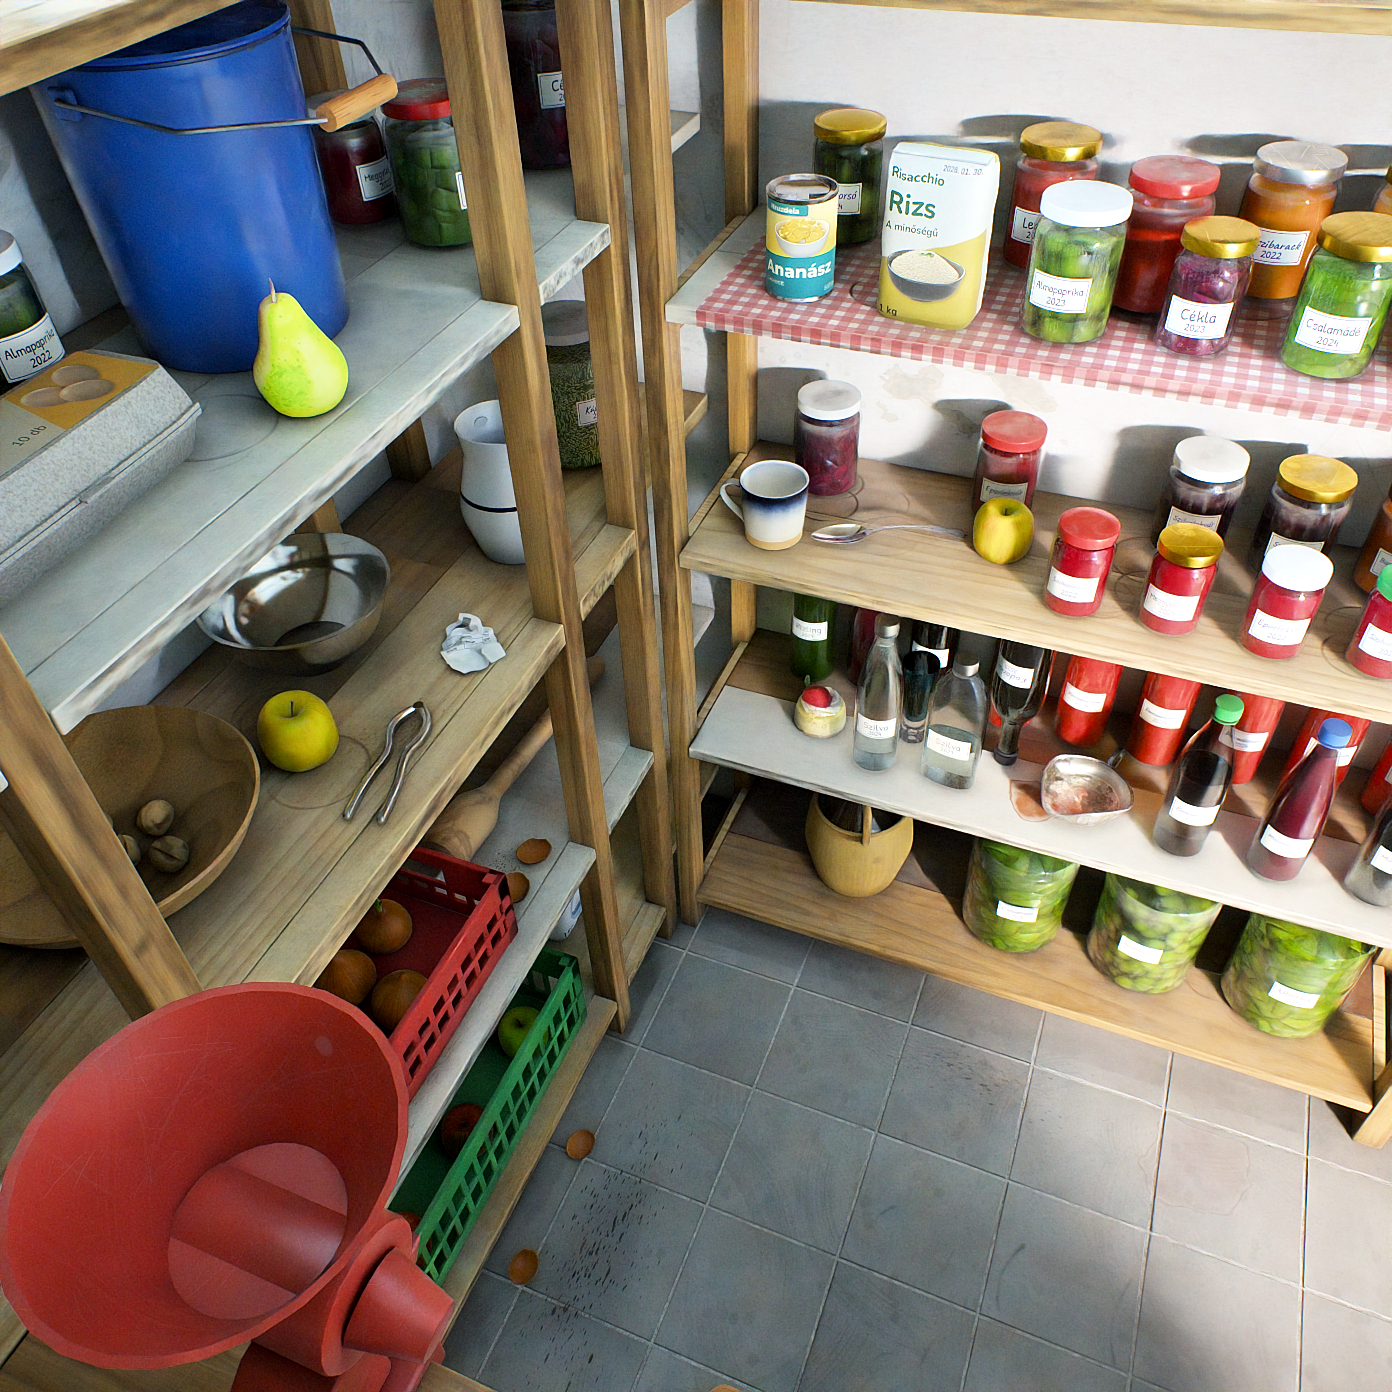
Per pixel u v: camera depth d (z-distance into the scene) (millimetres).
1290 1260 1671
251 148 909
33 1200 560
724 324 1297
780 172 1482
